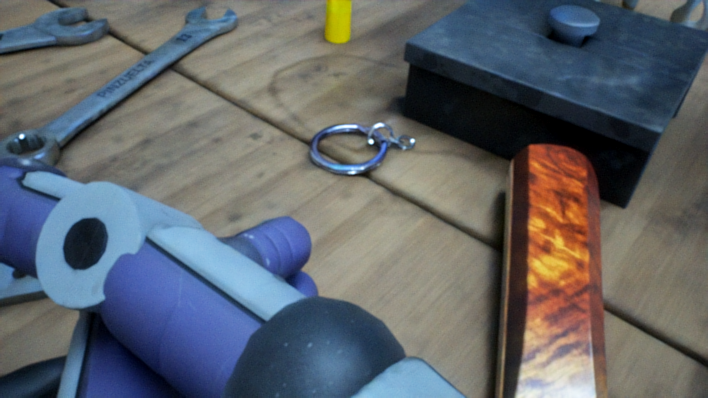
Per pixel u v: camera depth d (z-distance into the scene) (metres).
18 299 0.189
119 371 0.085
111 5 0.367
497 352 0.186
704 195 0.253
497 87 0.242
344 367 0.065
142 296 0.076
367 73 0.319
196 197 0.234
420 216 0.233
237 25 0.355
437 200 0.241
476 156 0.266
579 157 0.225
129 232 0.081
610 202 0.245
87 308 0.080
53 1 0.371
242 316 0.072
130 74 0.293
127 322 0.077
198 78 0.307
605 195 0.245
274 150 0.261
